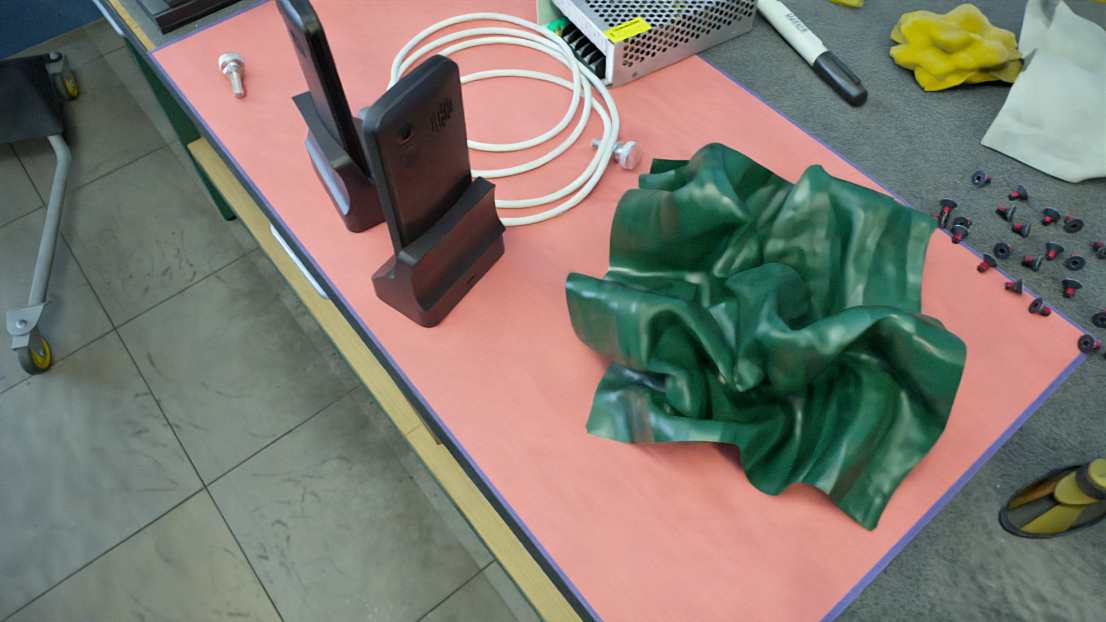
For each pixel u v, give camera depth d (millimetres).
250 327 1444
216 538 1226
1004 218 531
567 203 533
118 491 1269
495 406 454
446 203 447
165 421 1339
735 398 446
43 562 1206
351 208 506
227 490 1269
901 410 411
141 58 1245
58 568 1201
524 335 481
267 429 1329
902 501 420
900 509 417
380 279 472
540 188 548
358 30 649
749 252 466
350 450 1307
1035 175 552
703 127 580
